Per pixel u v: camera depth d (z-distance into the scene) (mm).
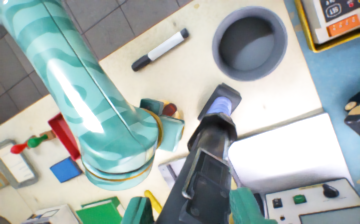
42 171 640
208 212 108
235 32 364
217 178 143
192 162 151
